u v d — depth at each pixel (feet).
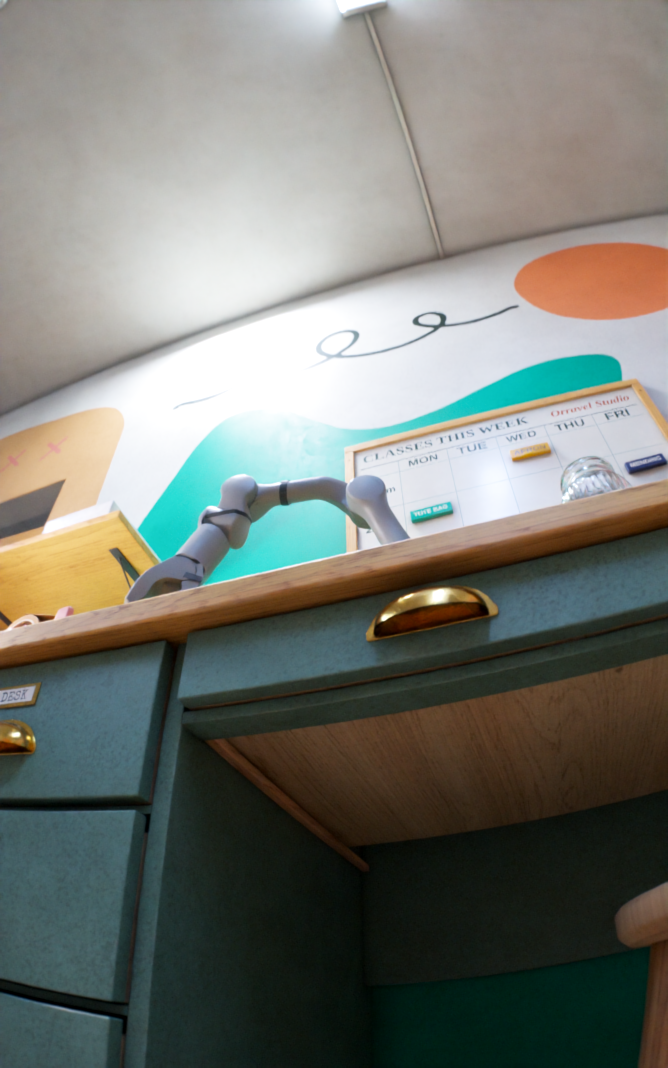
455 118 6.655
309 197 7.501
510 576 1.549
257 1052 1.422
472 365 5.985
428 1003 2.453
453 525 4.541
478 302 6.882
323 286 8.478
